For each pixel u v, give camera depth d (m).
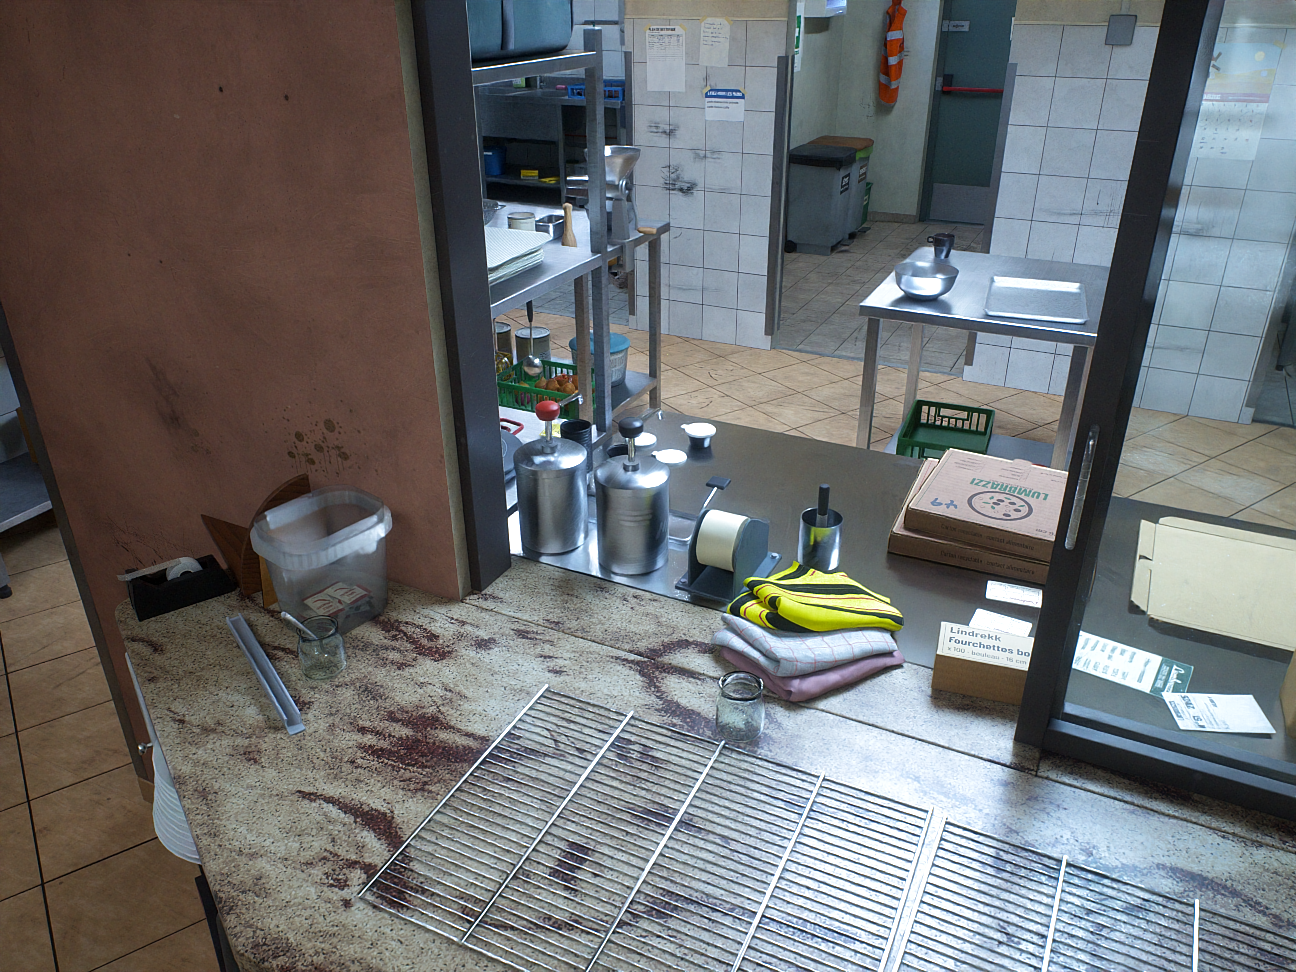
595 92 1.903
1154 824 1.200
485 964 1.037
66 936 2.120
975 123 7.567
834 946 1.053
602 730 1.351
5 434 3.630
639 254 5.453
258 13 1.340
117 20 1.459
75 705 2.788
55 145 1.631
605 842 1.178
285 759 1.308
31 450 3.572
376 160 1.352
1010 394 4.767
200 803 1.240
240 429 1.716
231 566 1.699
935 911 1.091
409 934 1.070
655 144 5.149
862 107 7.739
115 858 2.306
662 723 1.366
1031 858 1.153
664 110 5.053
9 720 2.734
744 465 2.073
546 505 1.718
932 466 1.973
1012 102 4.331
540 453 1.727
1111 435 1.108
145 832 2.375
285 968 1.034
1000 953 1.044
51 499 2.086
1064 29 4.134
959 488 1.803
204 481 1.824
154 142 1.527
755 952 1.047
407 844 1.180
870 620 1.494
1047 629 1.237
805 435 4.366
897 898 1.107
